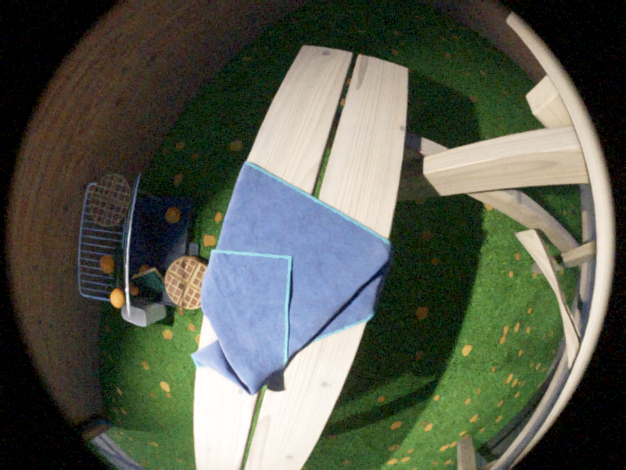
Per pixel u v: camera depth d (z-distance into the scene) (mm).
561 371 229
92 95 319
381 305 727
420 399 673
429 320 713
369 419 673
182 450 654
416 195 475
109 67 308
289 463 270
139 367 722
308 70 351
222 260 311
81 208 509
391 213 316
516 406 589
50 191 311
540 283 683
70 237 480
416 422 656
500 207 414
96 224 625
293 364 298
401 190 478
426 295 724
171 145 826
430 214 754
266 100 828
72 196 440
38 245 290
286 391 293
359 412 680
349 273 301
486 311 701
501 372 652
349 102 339
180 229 757
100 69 275
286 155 331
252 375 269
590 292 249
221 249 316
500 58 878
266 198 322
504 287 706
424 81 824
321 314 290
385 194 319
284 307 298
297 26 898
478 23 786
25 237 208
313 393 291
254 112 823
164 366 722
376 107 337
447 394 666
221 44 732
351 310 301
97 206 470
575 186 726
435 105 806
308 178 326
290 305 299
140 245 753
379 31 880
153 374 717
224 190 789
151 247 721
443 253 737
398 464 616
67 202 420
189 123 834
